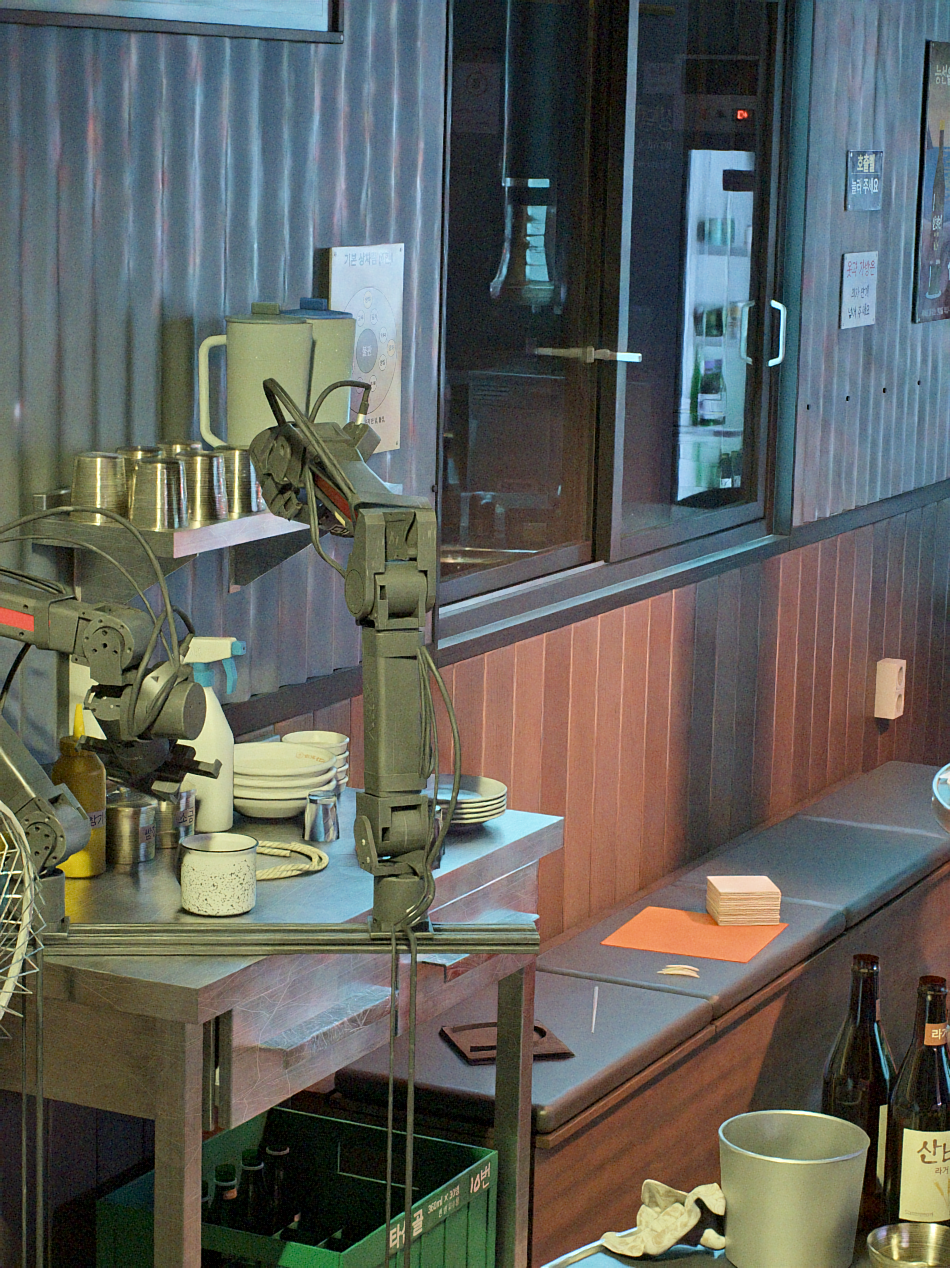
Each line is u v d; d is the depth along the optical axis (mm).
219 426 3885
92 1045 3266
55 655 3599
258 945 3229
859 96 5947
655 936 4874
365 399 3493
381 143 4213
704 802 5573
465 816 3782
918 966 5539
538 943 3256
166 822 3668
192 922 3349
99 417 3658
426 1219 3753
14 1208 3639
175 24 3660
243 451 3612
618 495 5169
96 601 3617
